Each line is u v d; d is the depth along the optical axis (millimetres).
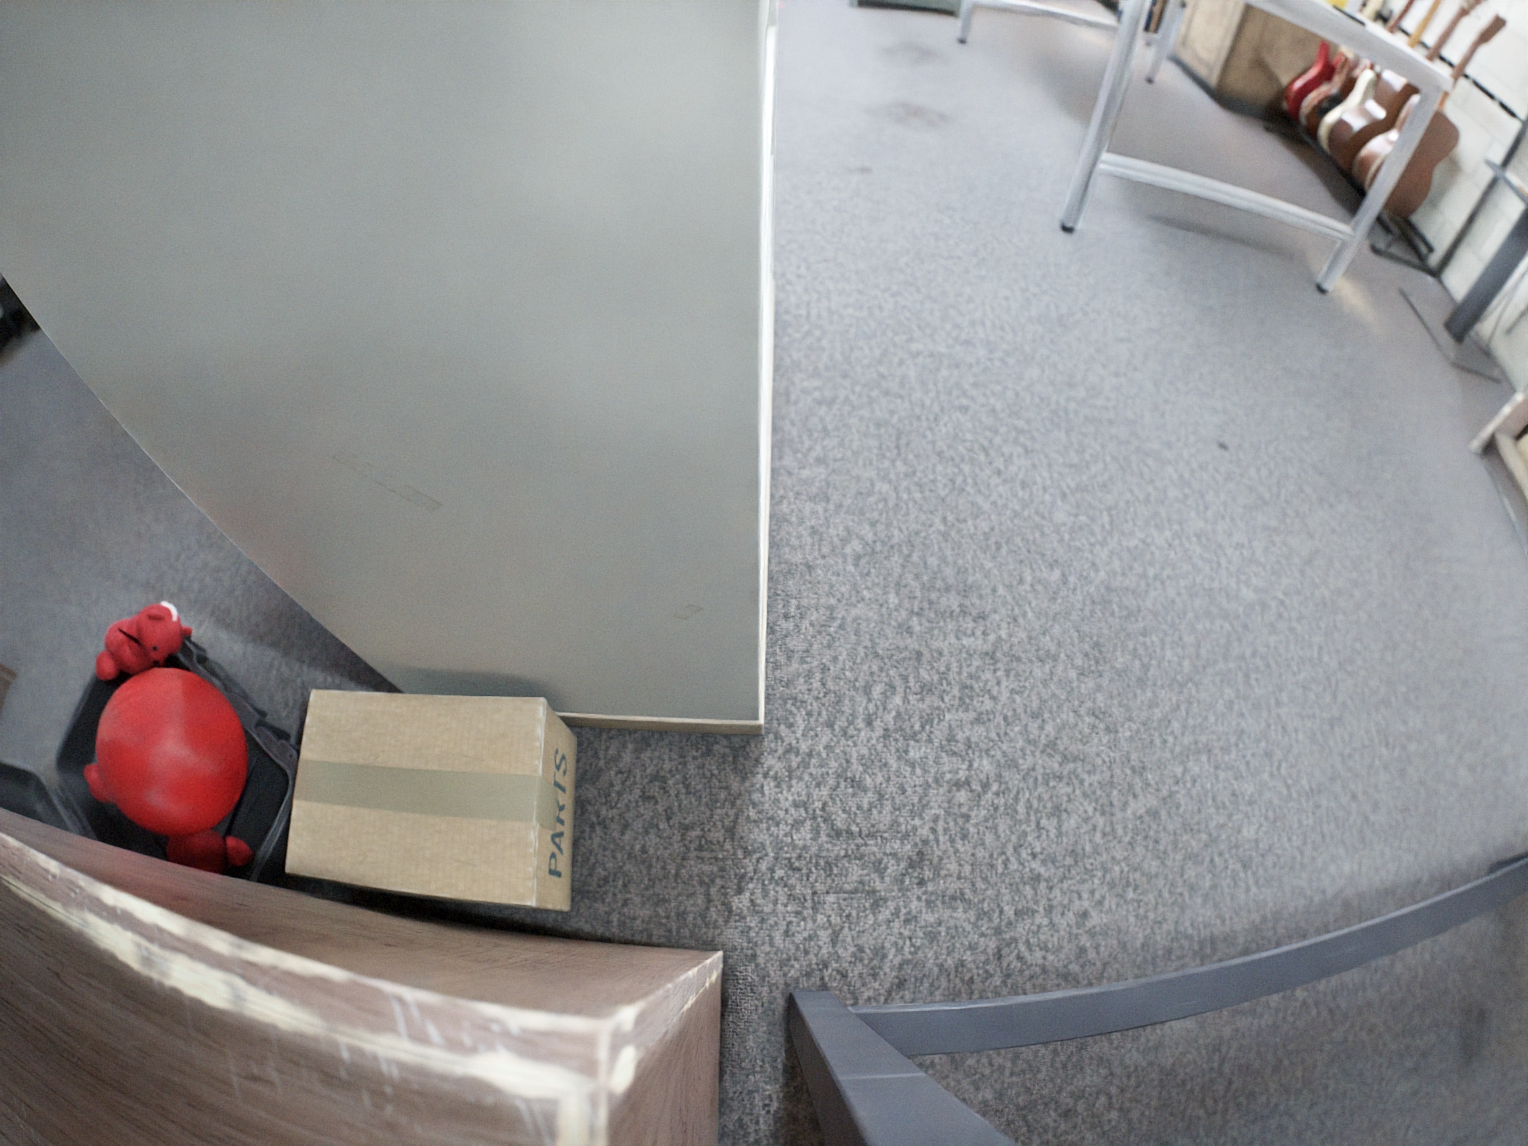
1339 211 1703
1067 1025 489
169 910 167
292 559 495
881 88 1785
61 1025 129
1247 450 1096
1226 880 738
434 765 662
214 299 260
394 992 160
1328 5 798
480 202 237
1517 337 1267
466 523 446
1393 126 1386
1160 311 1280
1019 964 706
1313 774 801
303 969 159
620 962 411
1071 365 1177
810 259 1305
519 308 288
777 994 696
